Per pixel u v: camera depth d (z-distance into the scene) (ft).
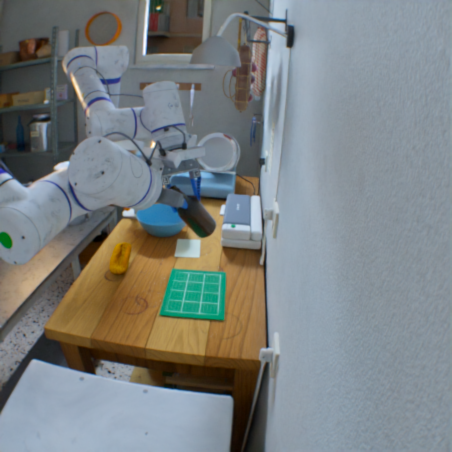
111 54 4.261
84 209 2.006
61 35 7.148
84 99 3.374
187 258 3.980
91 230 5.245
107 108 3.186
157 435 2.005
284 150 3.017
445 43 0.447
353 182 1.043
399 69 0.668
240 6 7.196
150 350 2.668
